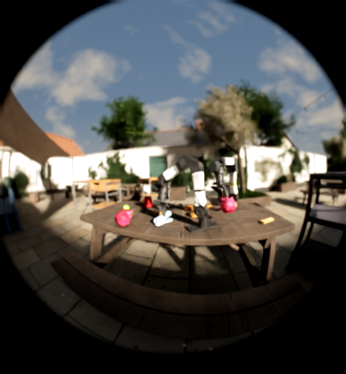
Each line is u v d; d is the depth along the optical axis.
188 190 5.090
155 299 0.322
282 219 0.502
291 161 4.324
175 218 0.835
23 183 2.240
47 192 4.032
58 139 6.093
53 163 4.597
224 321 0.135
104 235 1.624
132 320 0.163
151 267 1.013
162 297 0.339
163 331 0.120
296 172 4.166
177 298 0.332
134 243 1.518
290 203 2.317
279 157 4.467
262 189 4.628
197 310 0.240
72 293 0.311
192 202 4.137
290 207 2.038
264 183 4.620
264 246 0.432
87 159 5.782
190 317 0.201
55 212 2.069
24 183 2.309
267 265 0.363
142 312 0.225
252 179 4.604
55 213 2.004
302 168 4.117
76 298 0.282
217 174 0.735
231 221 0.677
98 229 0.681
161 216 0.724
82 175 5.707
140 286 0.407
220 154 4.799
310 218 0.416
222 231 0.563
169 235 0.571
